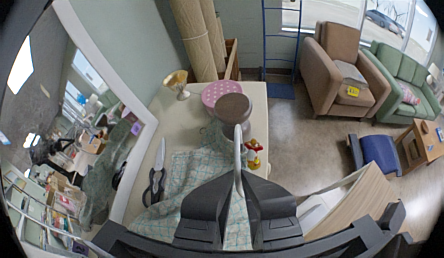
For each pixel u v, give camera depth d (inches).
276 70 67.77
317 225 10.42
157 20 19.29
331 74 30.70
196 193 2.92
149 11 16.82
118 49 13.42
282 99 58.11
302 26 109.56
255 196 2.69
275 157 43.62
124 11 12.32
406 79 26.34
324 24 34.83
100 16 9.24
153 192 11.59
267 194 2.66
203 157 12.86
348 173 33.05
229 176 4.34
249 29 53.35
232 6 45.89
